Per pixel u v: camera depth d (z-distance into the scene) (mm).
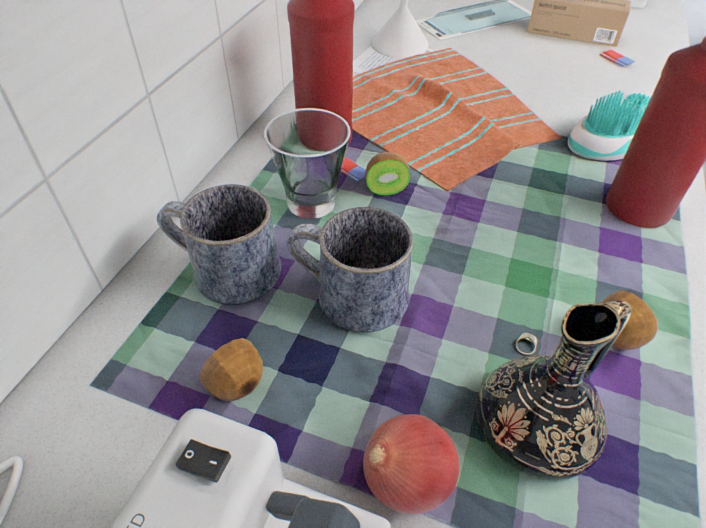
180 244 578
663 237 638
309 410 485
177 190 662
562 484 440
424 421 406
